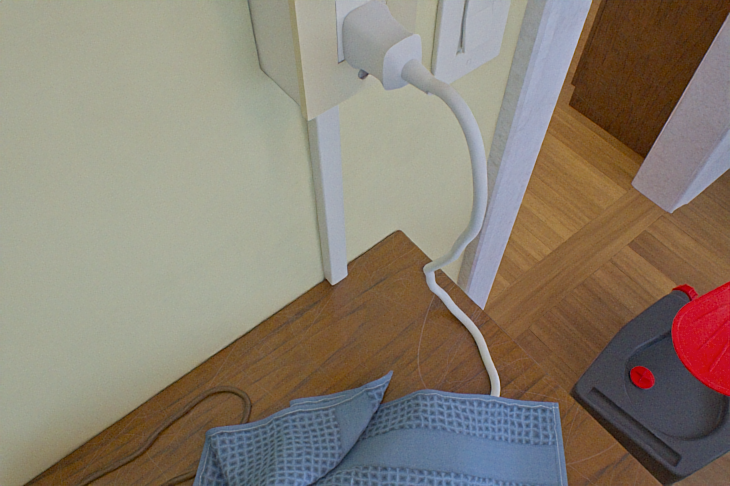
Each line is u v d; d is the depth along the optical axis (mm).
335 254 555
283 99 393
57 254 356
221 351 560
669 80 1679
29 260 345
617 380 1312
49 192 323
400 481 455
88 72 291
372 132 487
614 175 1858
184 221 410
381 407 523
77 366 440
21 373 405
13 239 328
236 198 430
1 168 295
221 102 360
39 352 403
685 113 1557
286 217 488
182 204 397
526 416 523
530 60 541
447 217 709
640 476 498
